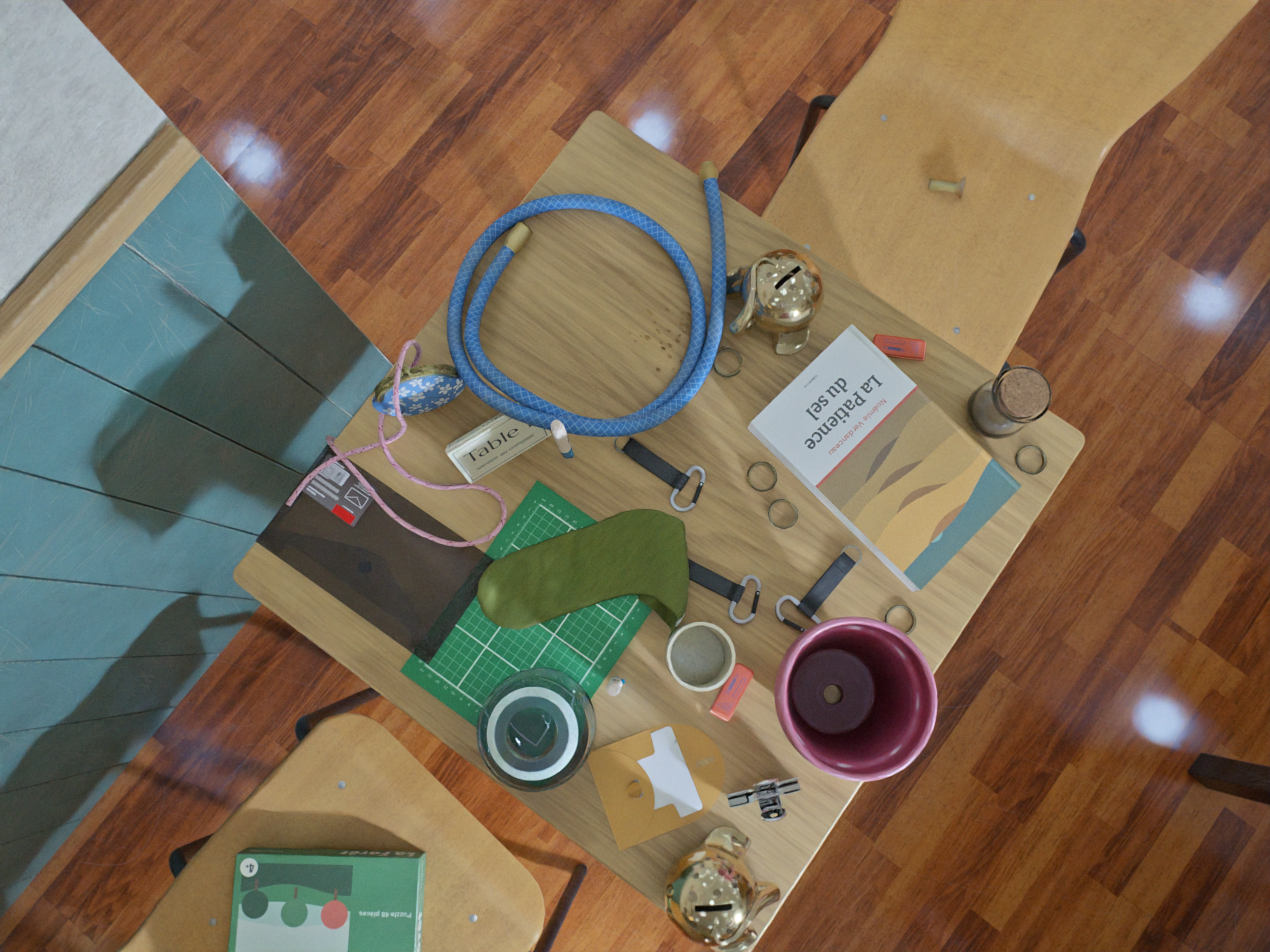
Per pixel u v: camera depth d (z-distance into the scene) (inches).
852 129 53.33
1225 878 63.55
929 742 65.12
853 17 73.88
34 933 63.62
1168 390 68.93
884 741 34.19
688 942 63.19
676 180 40.73
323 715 52.28
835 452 37.68
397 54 73.70
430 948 46.60
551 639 37.55
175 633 57.78
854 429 37.83
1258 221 70.94
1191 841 63.94
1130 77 48.13
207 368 42.36
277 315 44.43
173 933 46.81
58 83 27.52
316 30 74.08
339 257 71.09
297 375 50.93
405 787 48.16
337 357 52.35
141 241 33.75
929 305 51.65
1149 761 64.80
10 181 28.27
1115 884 63.54
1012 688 65.65
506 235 40.40
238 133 72.75
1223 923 63.09
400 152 72.39
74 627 47.14
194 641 61.07
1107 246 70.72
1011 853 63.92
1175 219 71.02
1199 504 67.58
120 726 59.83
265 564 38.24
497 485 38.68
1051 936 63.06
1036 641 66.15
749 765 36.84
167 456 44.24
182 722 65.75
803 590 37.90
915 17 51.63
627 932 63.32
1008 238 52.22
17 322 30.76
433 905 46.92
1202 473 67.94
